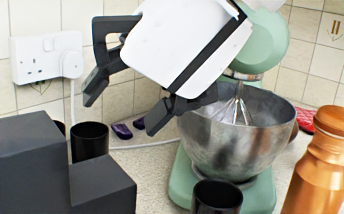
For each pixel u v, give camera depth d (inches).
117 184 17.09
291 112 22.13
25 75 22.95
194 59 11.45
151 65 11.54
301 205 15.80
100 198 16.07
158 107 14.37
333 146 14.45
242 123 26.31
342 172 14.89
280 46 16.89
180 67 11.77
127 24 10.99
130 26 11.06
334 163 14.56
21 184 13.02
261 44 16.82
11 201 13.02
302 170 15.75
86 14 26.81
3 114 23.86
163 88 12.80
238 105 26.41
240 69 17.83
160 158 28.30
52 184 13.98
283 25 16.97
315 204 15.28
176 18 10.49
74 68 24.91
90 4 26.78
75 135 22.82
